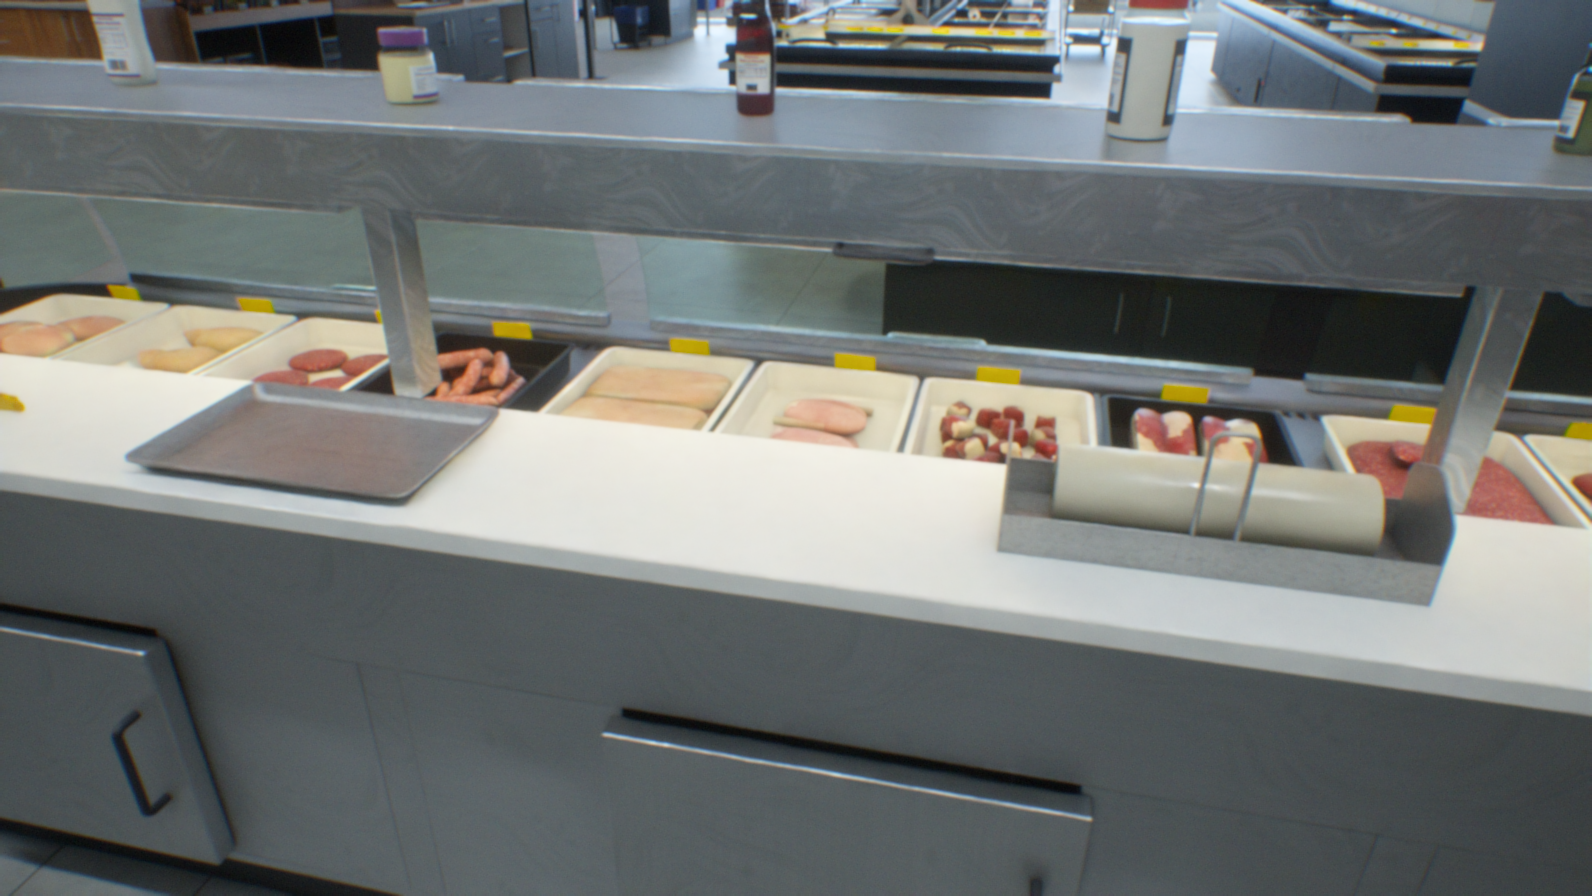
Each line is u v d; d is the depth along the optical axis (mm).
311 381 1892
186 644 1425
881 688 1183
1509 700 881
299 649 1377
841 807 1228
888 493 1143
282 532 1286
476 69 7687
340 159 1212
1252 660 920
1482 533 1078
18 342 1843
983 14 8361
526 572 1225
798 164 1092
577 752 1346
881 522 1088
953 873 1236
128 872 1771
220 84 1413
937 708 1178
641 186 1143
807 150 1064
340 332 2031
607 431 1276
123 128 1260
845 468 1195
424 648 1323
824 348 2027
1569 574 1011
